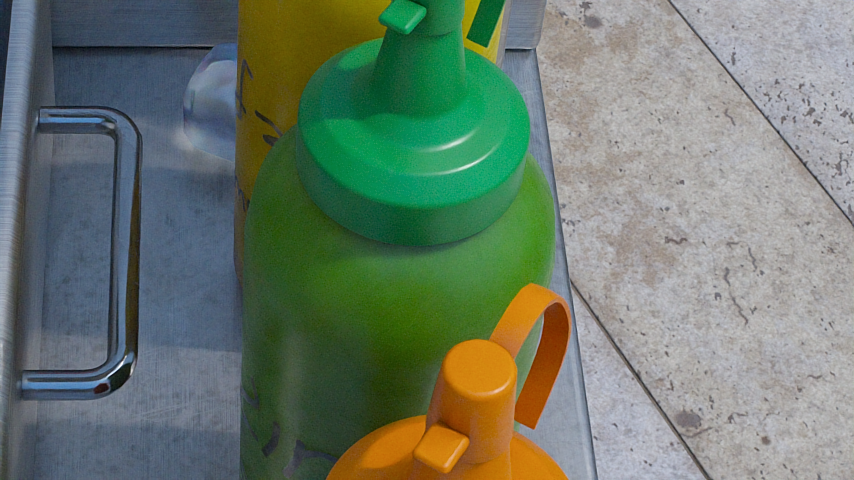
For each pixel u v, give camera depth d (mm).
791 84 1865
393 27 332
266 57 445
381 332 367
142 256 533
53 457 492
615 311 1681
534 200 378
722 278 1712
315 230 366
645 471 1584
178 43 579
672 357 1656
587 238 1728
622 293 1694
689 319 1682
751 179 1786
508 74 585
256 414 412
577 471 502
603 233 1733
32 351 479
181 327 520
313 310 370
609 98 1834
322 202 362
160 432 499
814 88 1864
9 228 449
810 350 1671
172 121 564
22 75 478
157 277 529
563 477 317
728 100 1845
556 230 551
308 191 365
